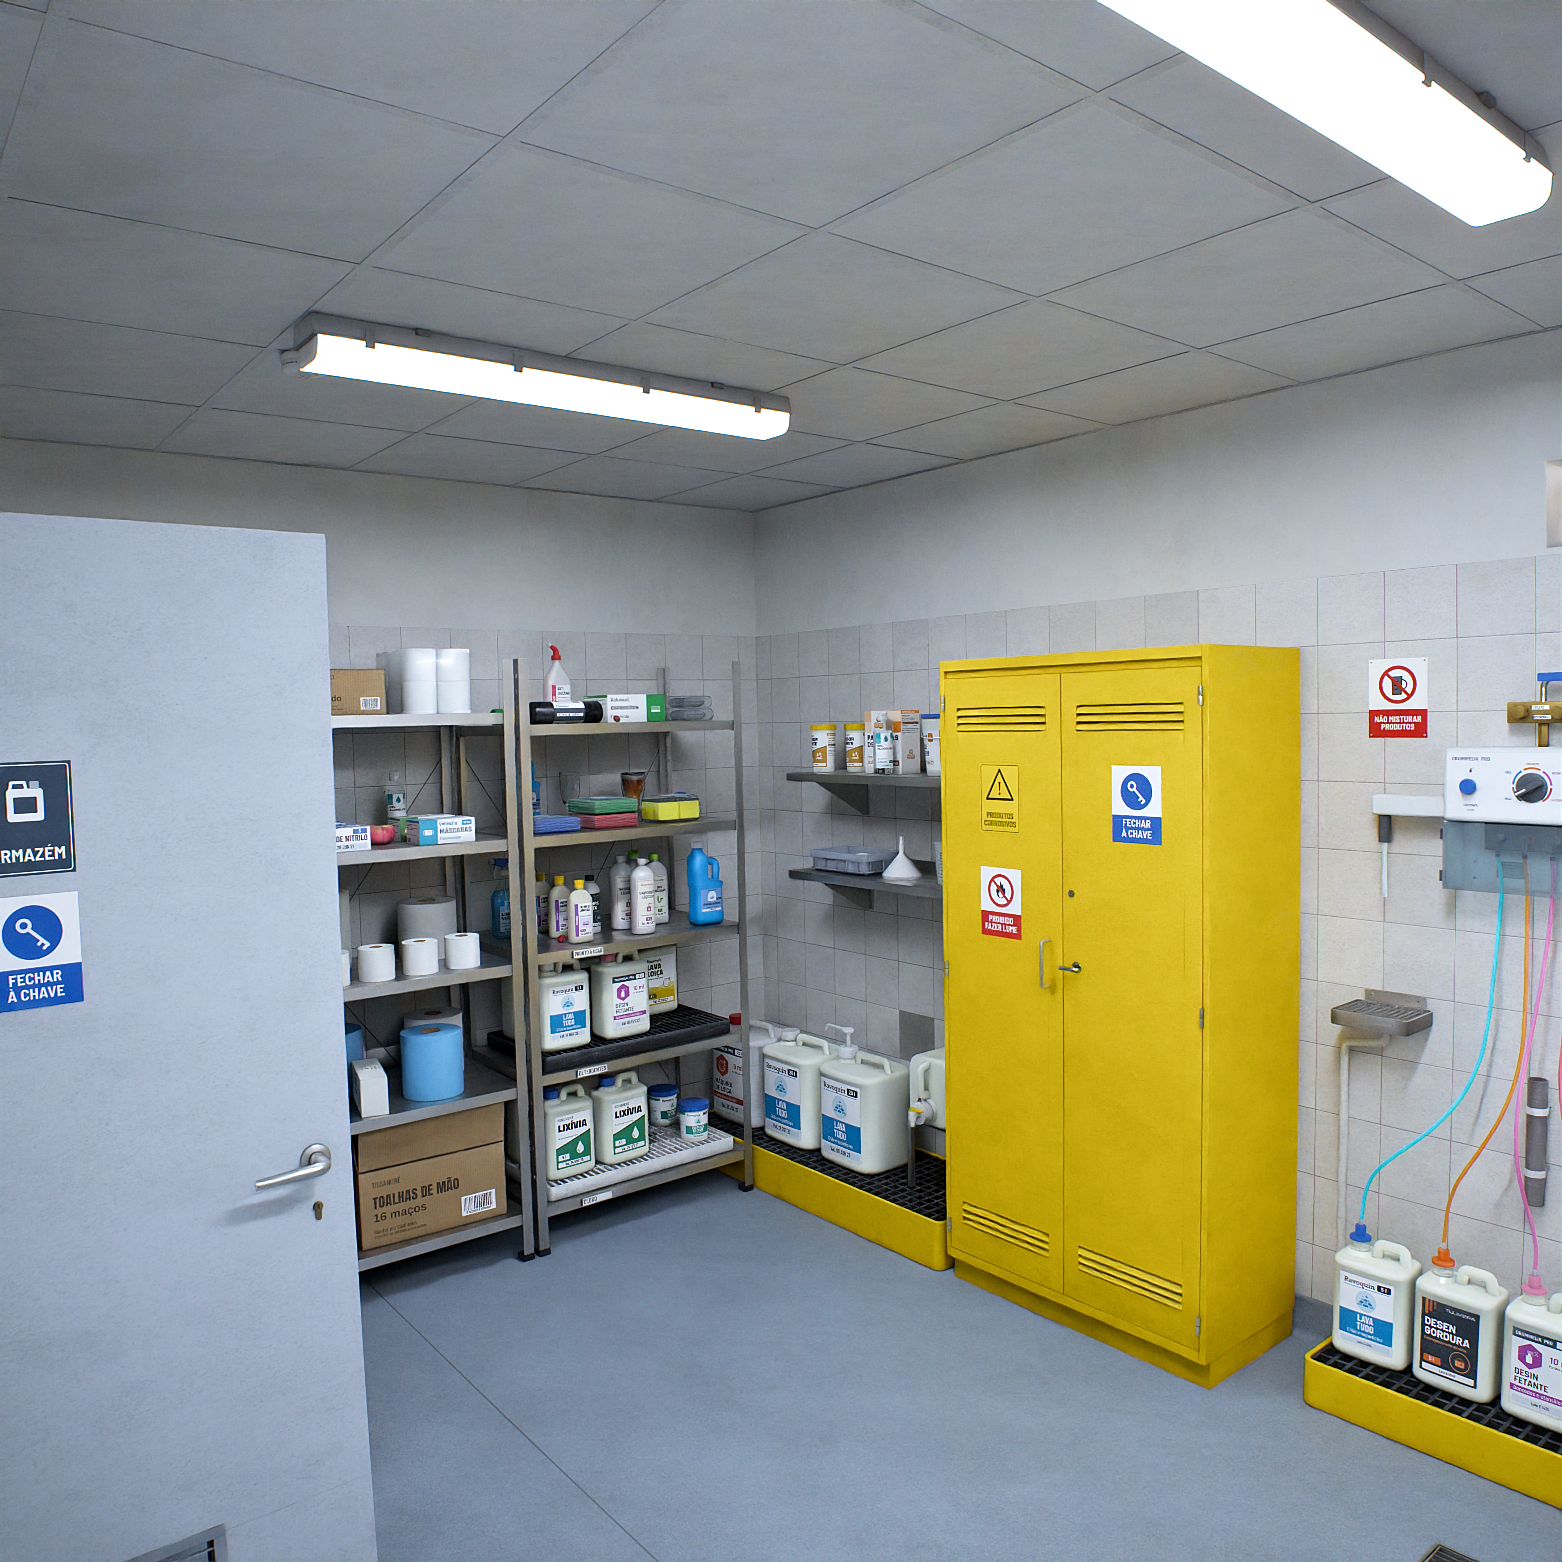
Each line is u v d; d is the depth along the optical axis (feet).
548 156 5.933
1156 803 10.058
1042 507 12.763
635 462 13.229
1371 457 10.021
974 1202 11.885
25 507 11.231
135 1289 6.168
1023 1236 11.410
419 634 13.719
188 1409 6.343
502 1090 12.644
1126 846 10.313
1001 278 7.810
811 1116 14.528
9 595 5.742
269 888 6.594
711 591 16.221
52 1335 5.912
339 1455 6.892
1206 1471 8.890
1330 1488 8.606
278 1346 6.658
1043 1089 11.143
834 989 15.776
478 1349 10.990
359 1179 11.877
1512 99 5.432
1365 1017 9.773
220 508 12.340
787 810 16.359
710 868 16.326
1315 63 4.561
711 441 12.313
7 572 5.734
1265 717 10.183
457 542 13.971
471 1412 9.949
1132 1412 9.720
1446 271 7.694
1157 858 10.078
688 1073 16.183
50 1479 5.902
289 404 10.403
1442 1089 9.807
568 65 5.100
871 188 6.417
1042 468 12.735
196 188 6.129
